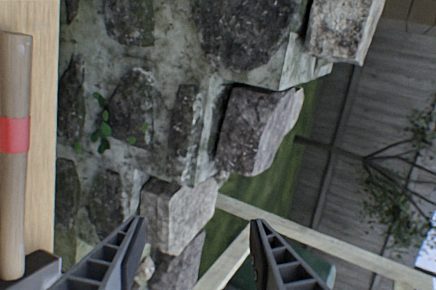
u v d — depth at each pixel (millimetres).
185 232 721
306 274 105
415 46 4501
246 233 998
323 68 769
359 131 4982
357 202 5208
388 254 5155
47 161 519
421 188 4828
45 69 474
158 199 648
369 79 4789
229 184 2912
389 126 4818
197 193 729
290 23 471
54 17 465
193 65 551
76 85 627
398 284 901
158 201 649
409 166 4828
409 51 4538
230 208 1083
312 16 499
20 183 449
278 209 5027
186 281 1087
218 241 3065
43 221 544
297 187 5513
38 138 494
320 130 5189
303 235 998
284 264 107
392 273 914
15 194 449
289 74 542
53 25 467
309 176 5401
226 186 2862
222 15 505
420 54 4498
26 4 427
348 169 5153
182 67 561
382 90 4756
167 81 576
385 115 4808
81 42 613
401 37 4539
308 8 517
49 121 503
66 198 690
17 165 438
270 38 485
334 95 5009
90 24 601
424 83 4550
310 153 5319
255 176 3527
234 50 508
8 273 476
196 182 607
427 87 4546
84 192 692
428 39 4431
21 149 434
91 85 623
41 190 524
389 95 4737
